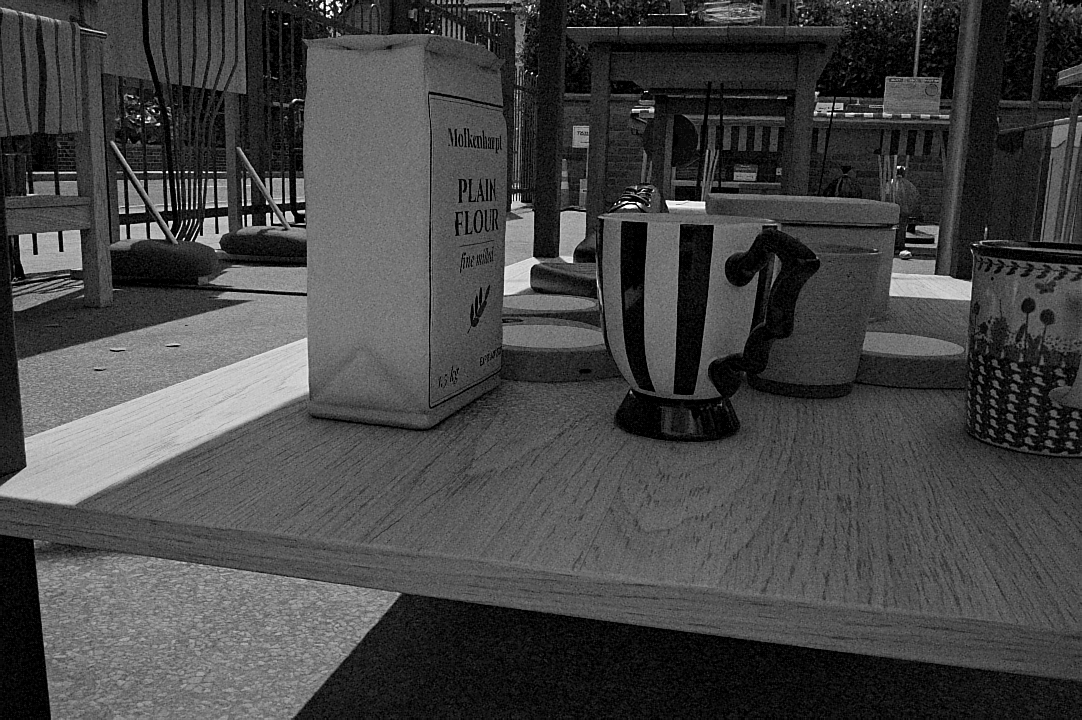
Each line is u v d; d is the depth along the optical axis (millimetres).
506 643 751
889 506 388
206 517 356
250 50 4075
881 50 8751
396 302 467
